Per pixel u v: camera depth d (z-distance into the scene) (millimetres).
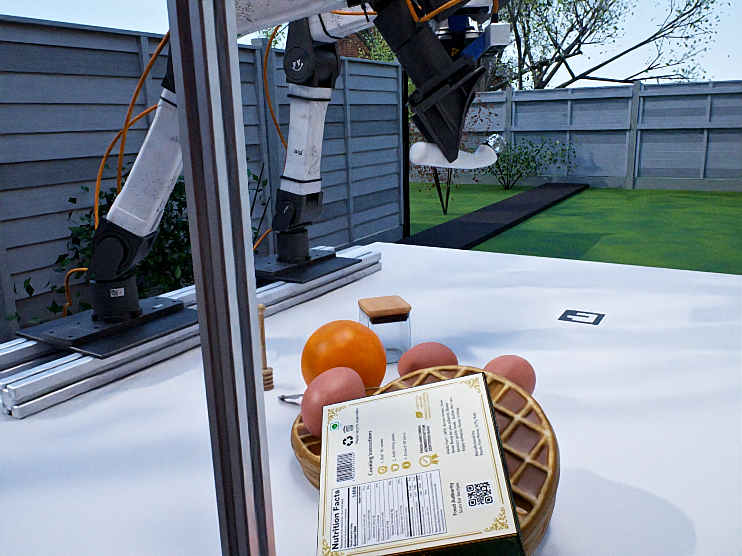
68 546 505
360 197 4995
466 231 5787
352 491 433
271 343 950
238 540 306
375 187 5173
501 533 382
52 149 2711
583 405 720
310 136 1141
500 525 386
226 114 265
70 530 525
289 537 508
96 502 563
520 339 936
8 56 2512
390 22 788
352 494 432
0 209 2544
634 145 8843
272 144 3920
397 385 539
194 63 251
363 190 5011
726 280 1221
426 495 415
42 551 500
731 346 885
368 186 5077
